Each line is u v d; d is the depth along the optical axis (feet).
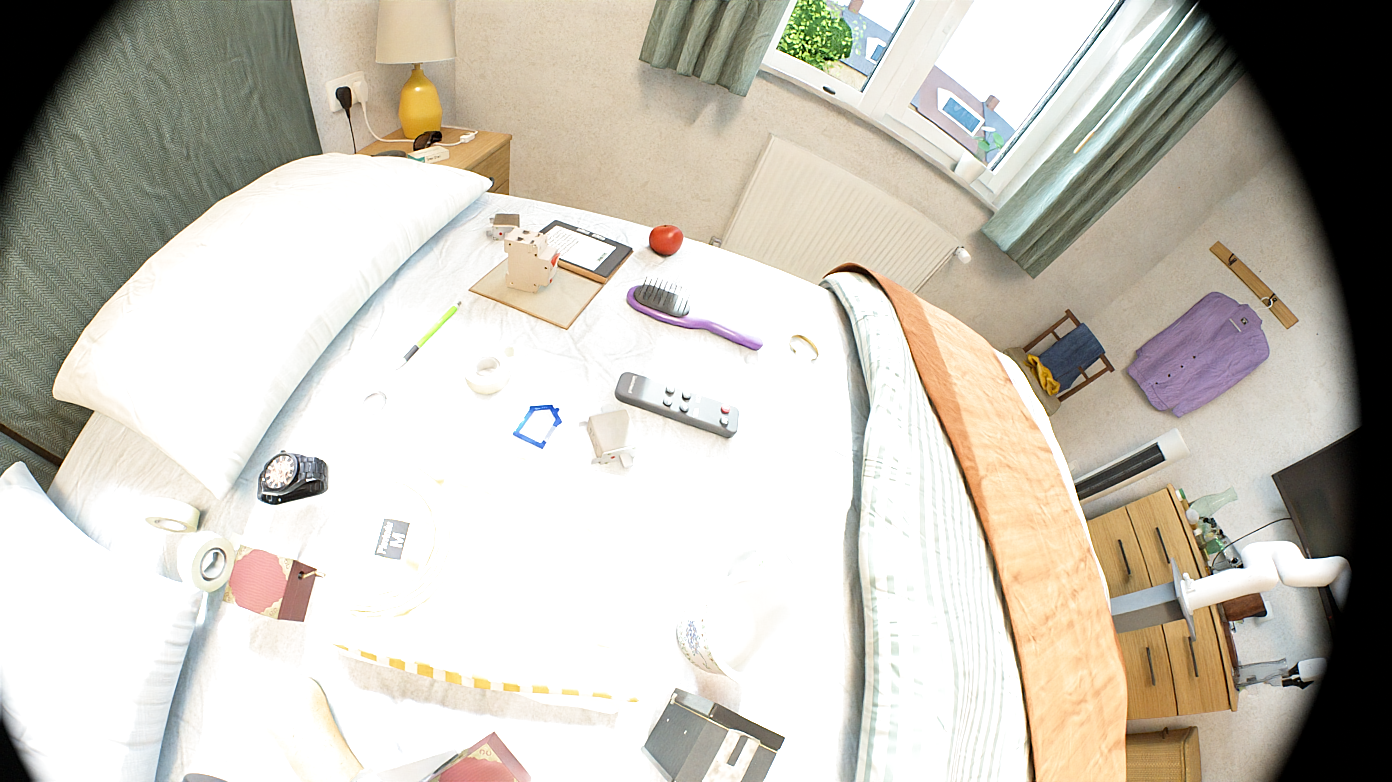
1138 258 3.151
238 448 0.776
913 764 0.754
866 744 0.905
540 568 0.964
